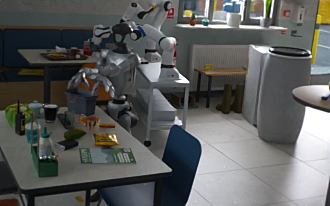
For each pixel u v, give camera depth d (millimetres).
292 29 7395
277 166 4785
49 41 5857
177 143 3041
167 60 4951
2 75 5440
